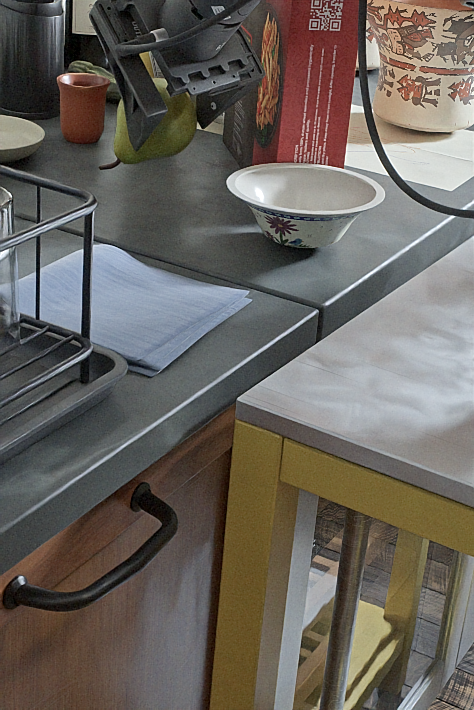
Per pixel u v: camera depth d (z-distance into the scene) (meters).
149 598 0.932
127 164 1.235
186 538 0.957
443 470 0.780
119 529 0.846
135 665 0.944
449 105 1.367
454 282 1.048
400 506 0.804
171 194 1.168
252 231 1.101
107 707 0.924
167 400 0.821
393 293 1.018
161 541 0.806
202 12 0.972
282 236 1.046
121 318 0.910
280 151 1.114
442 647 1.764
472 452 0.803
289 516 0.885
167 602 0.961
